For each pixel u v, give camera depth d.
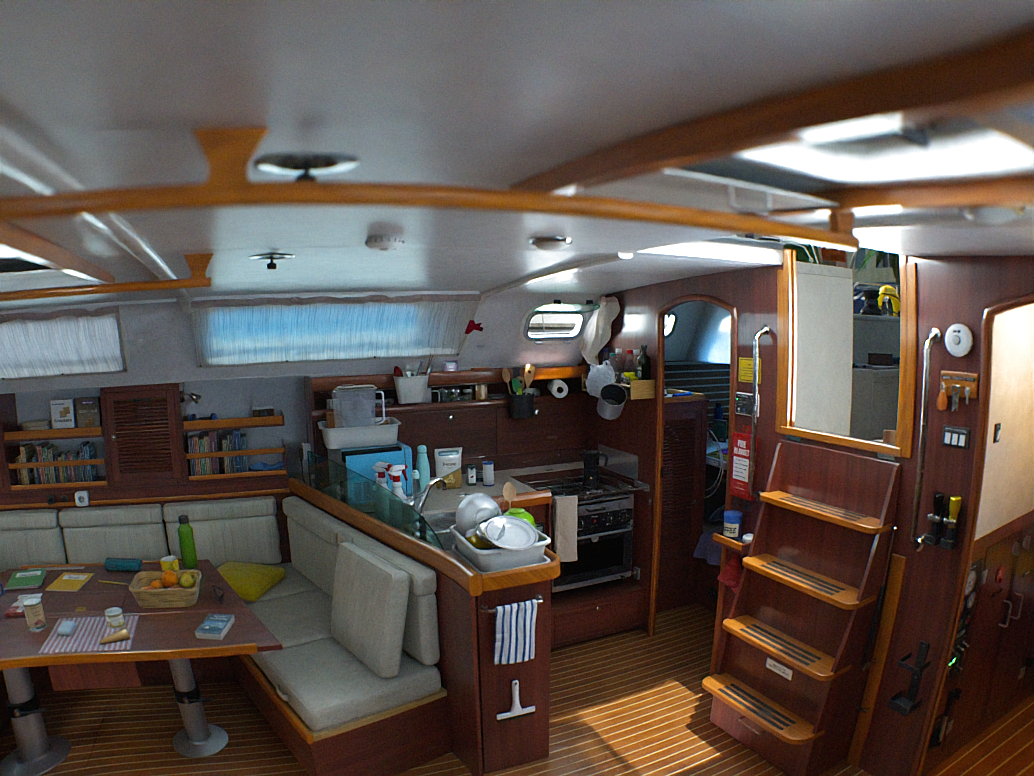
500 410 3.861
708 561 3.698
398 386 3.517
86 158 0.669
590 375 3.615
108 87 0.449
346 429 3.167
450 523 2.926
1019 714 2.212
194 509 3.220
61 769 1.995
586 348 3.993
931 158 0.741
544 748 2.402
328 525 2.912
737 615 2.545
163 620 2.078
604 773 2.284
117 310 2.708
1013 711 2.235
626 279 3.143
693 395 3.747
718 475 3.766
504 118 0.682
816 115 0.491
